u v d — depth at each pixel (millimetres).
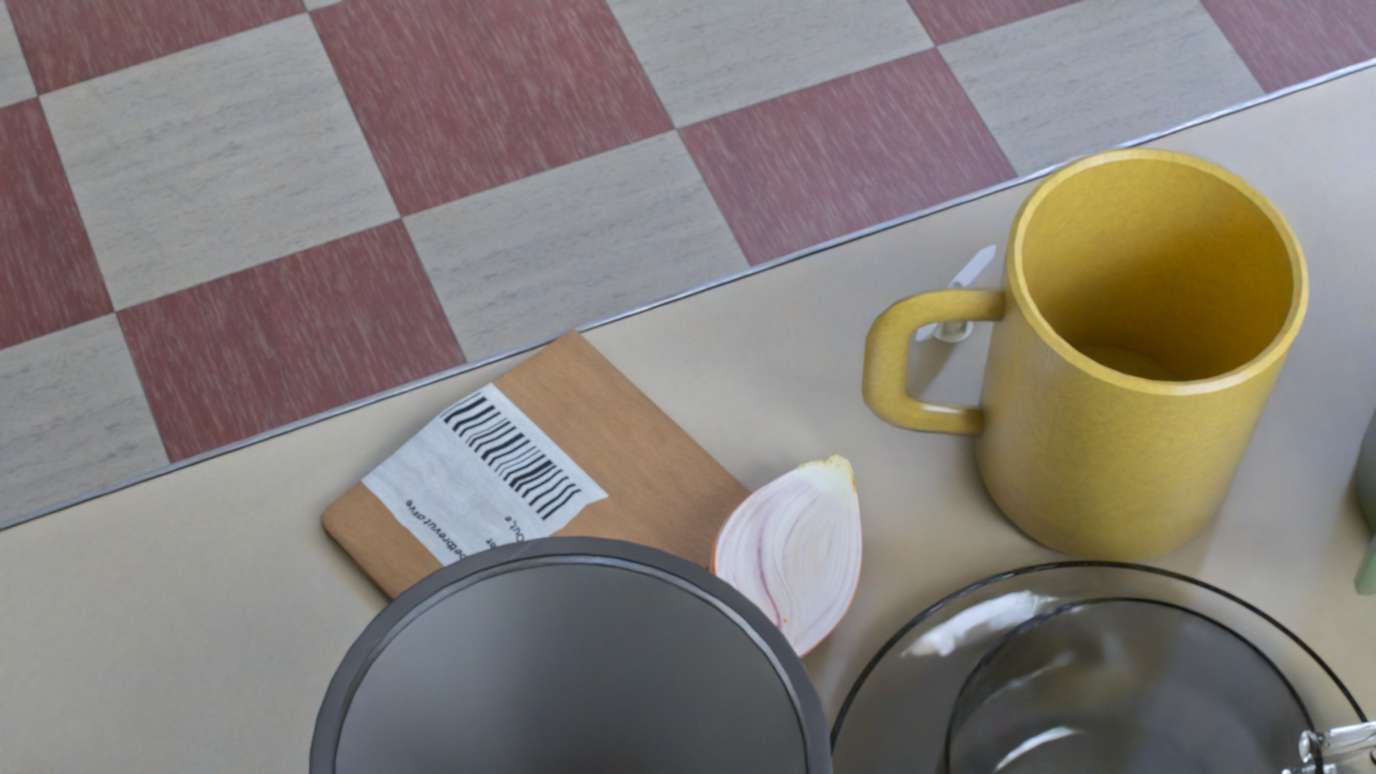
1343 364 765
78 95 1988
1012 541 729
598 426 742
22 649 704
